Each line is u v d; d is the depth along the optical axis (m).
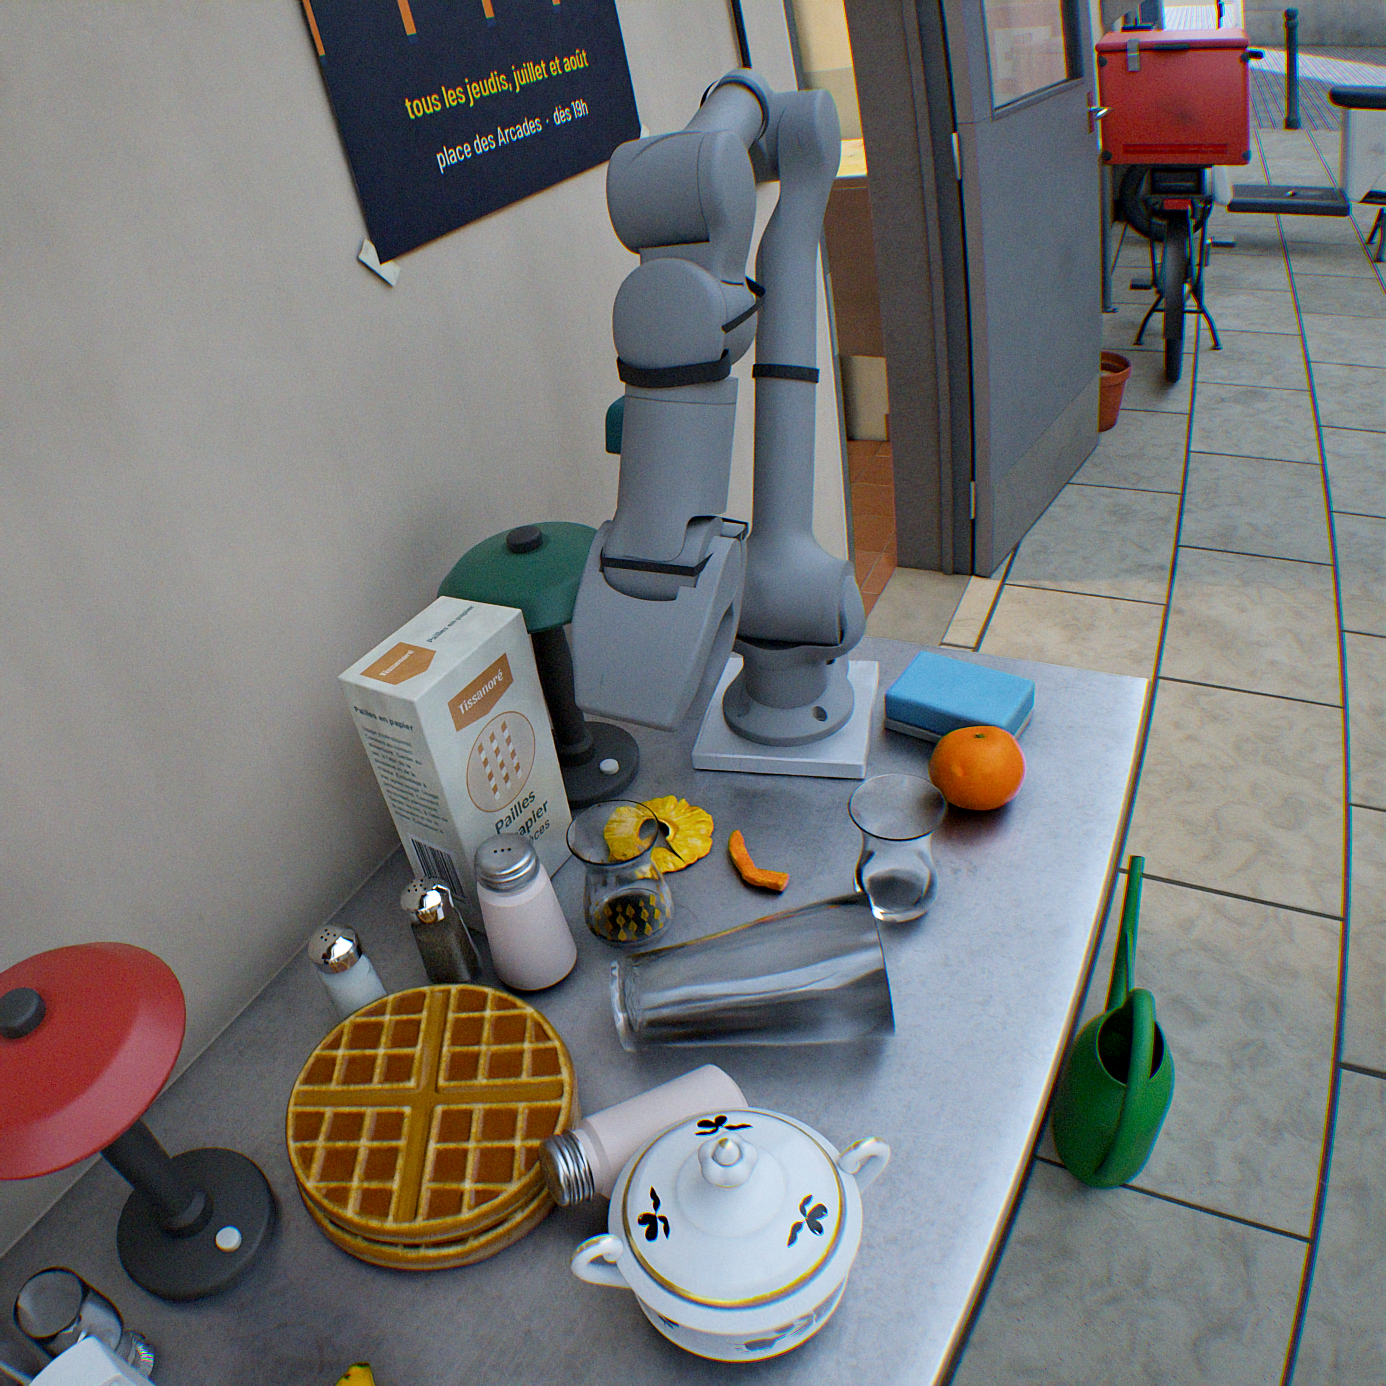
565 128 0.840
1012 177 1.988
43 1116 0.423
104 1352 0.423
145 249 0.560
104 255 0.540
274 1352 0.496
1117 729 0.700
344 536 0.724
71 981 0.481
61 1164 0.416
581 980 0.663
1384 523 2.102
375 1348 0.486
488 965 0.696
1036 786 0.682
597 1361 0.452
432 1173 0.532
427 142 0.715
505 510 0.865
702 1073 0.521
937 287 2.078
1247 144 2.283
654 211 0.527
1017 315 2.154
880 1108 0.523
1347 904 1.364
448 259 0.758
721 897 0.689
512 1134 0.541
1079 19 2.088
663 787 0.799
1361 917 1.332
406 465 0.761
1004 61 2.254
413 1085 0.584
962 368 2.160
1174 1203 1.117
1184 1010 1.340
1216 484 2.466
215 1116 0.644
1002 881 0.624
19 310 0.509
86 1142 0.421
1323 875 1.423
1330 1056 1.180
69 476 0.551
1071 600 2.246
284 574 0.686
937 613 2.354
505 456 0.853
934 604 2.387
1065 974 0.552
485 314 0.803
